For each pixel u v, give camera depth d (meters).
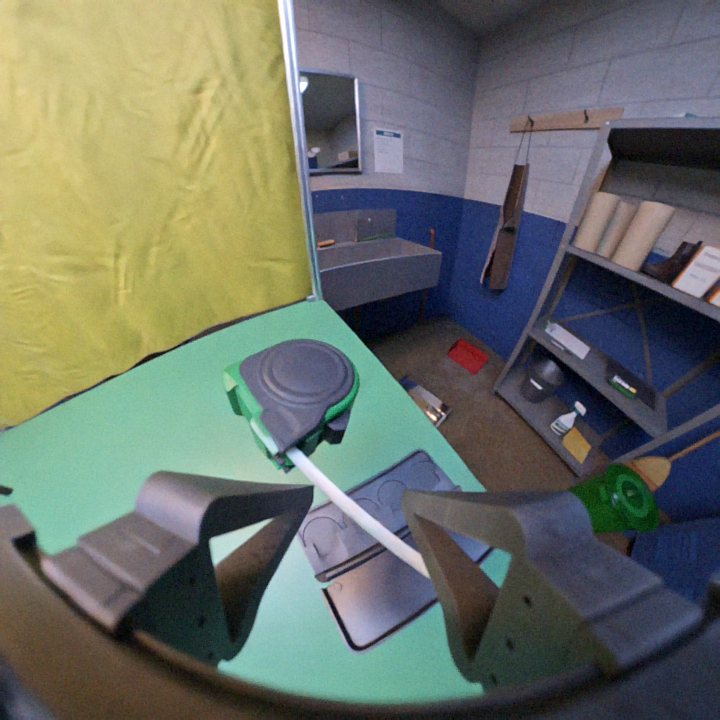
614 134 0.273
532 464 0.927
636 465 0.538
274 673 0.080
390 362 1.641
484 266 1.354
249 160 0.284
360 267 0.879
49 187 0.134
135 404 0.319
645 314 0.518
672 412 0.454
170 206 0.281
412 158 0.954
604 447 0.828
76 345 0.297
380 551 0.139
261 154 0.286
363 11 0.325
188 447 0.260
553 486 0.798
